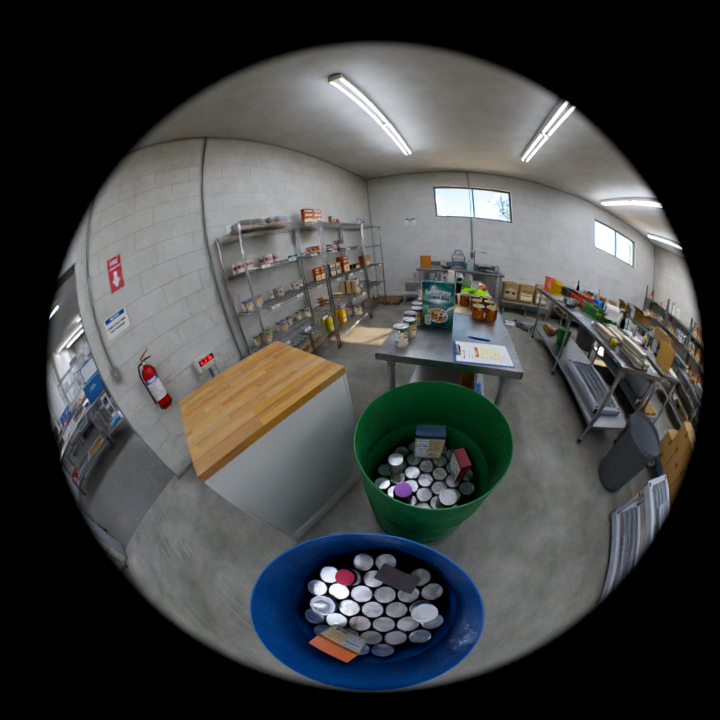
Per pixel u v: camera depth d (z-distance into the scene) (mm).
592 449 1046
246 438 595
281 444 732
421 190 3422
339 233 3277
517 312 3957
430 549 341
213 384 899
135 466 1095
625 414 1115
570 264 2852
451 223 3665
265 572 281
